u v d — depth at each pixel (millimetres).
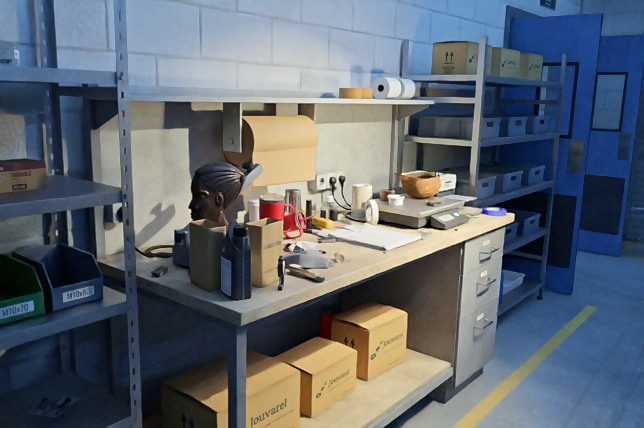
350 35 2989
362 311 2749
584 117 4242
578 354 3454
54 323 1507
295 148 2398
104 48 1969
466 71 3206
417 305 2867
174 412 2004
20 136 1797
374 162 3257
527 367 3270
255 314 1586
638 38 5284
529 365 3295
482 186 3563
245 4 2420
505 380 3111
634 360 3391
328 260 1975
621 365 3322
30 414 1729
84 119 1917
